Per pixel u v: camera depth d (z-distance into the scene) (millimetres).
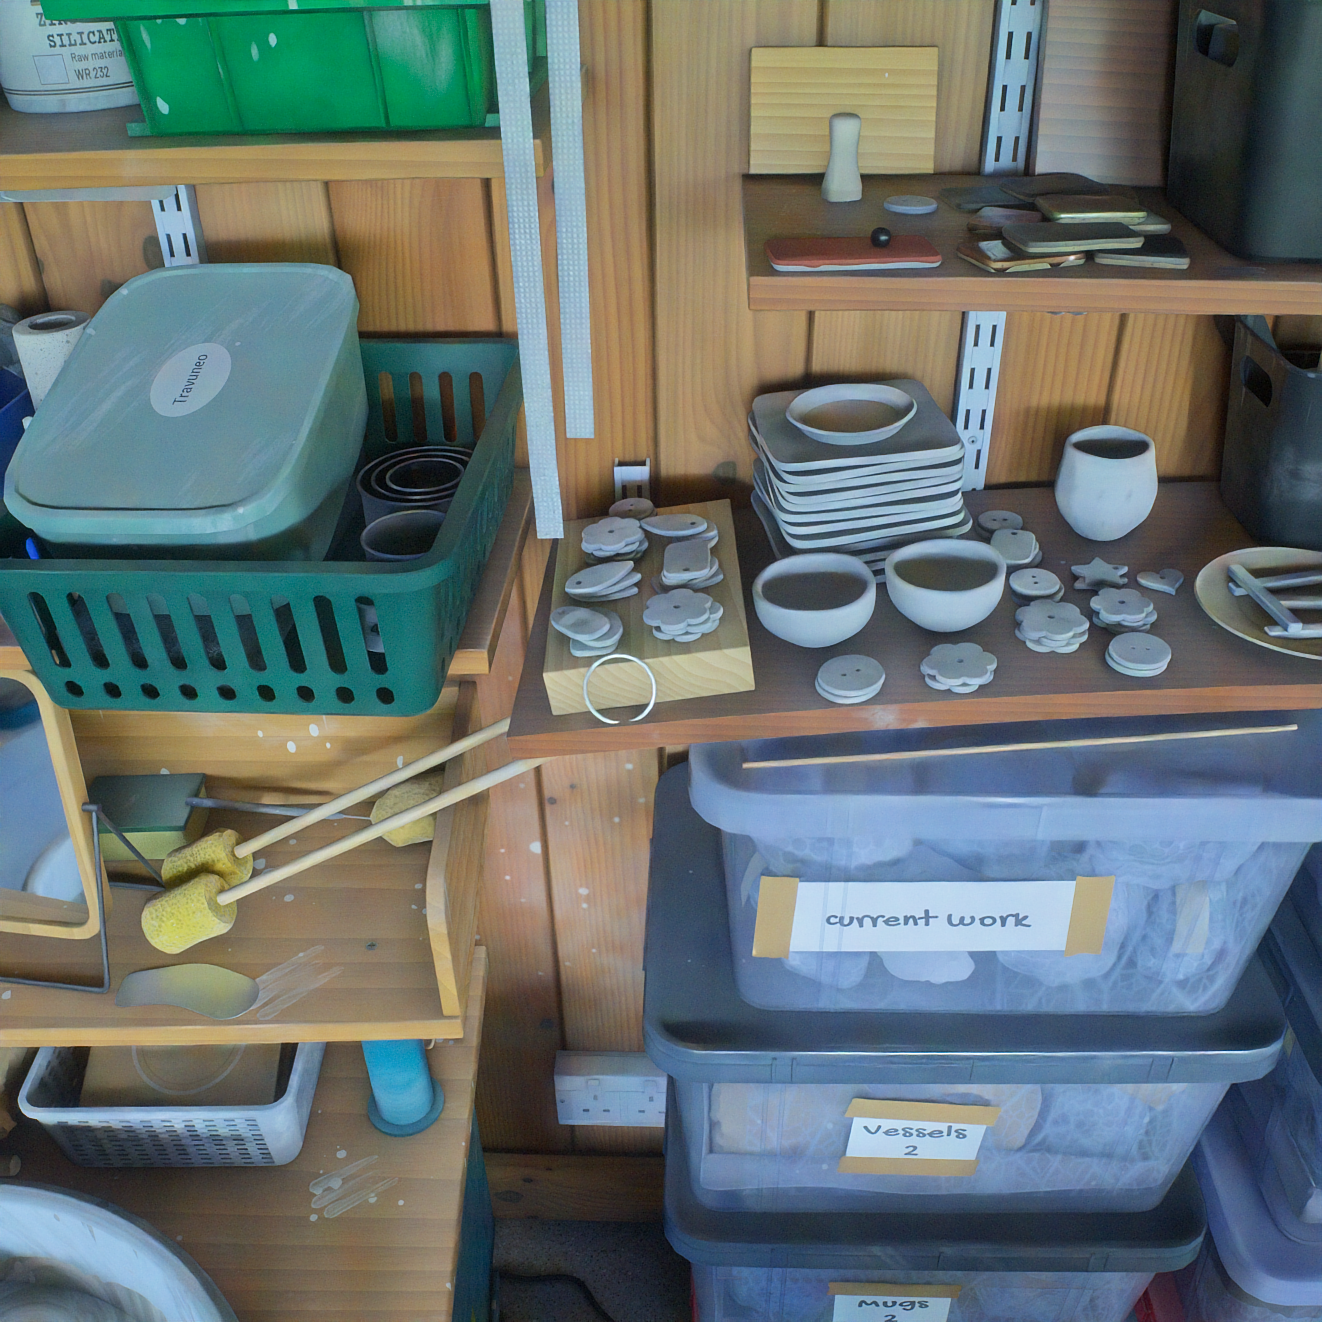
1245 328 827
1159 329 889
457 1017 824
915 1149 922
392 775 878
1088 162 776
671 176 844
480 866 948
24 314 912
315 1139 951
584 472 969
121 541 640
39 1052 916
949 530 828
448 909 789
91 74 683
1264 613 767
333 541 832
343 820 992
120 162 599
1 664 757
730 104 817
